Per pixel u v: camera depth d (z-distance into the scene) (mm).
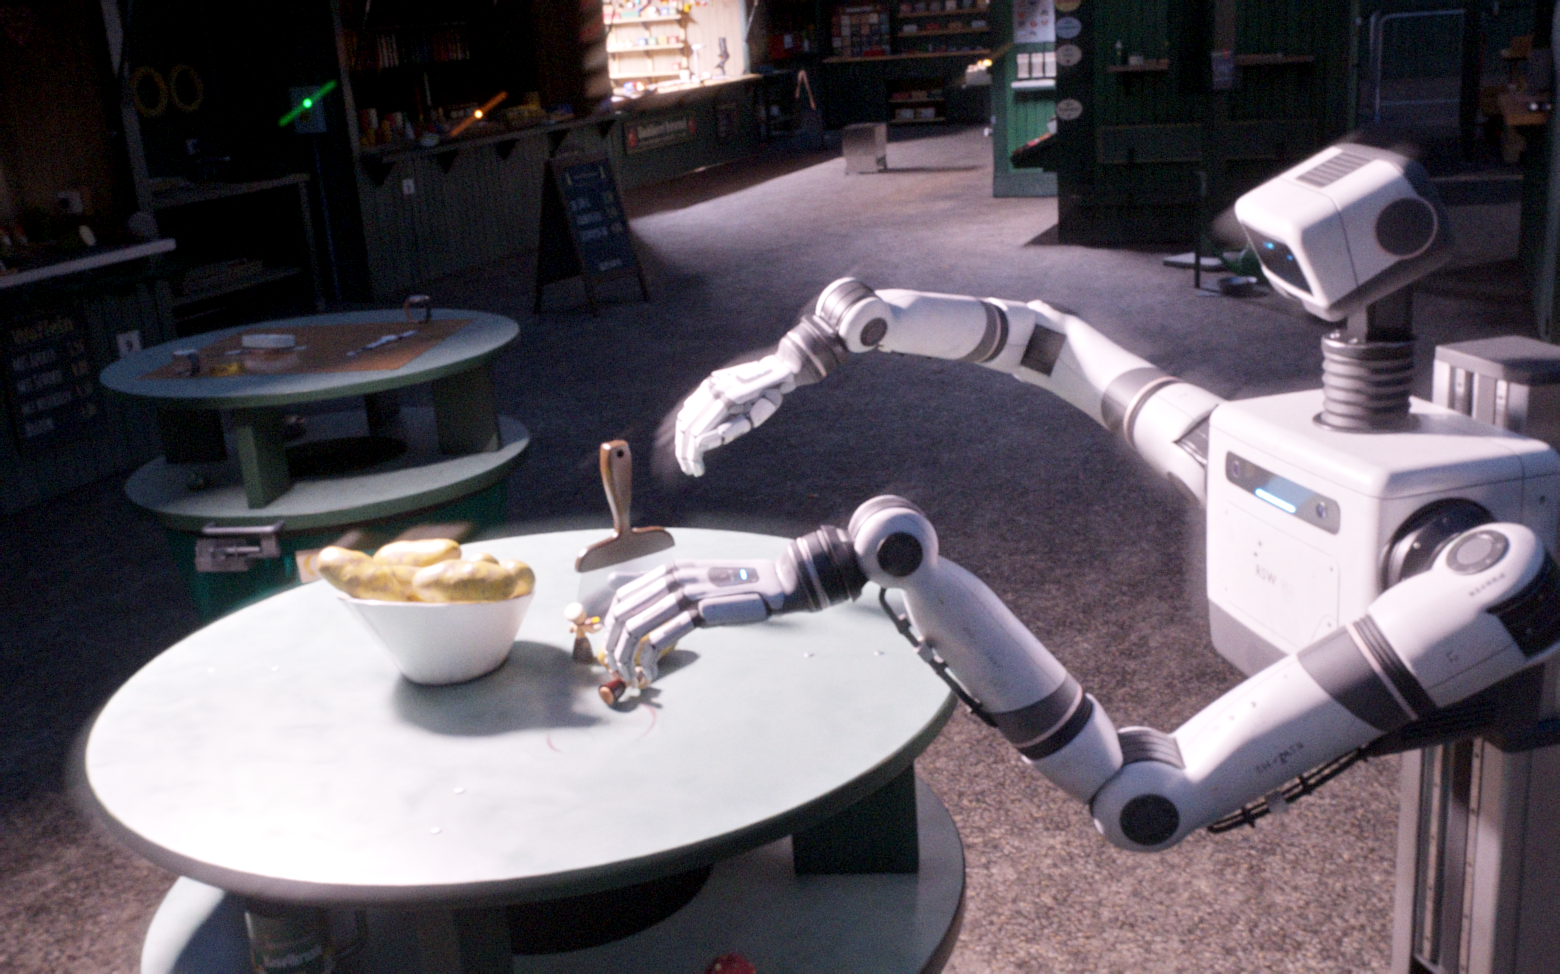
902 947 1523
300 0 9837
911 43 21222
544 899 1235
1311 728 1280
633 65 19013
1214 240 9323
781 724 1455
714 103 17562
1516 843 1536
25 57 6563
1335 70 9643
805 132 21149
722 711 1491
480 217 11429
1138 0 9937
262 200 10394
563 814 1319
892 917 1574
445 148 10700
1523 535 1243
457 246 11174
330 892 1242
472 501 3331
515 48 13342
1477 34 12663
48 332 6094
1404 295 1399
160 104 9725
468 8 13391
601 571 1740
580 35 13091
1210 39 9003
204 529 3051
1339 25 9561
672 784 1357
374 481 3256
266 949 1482
